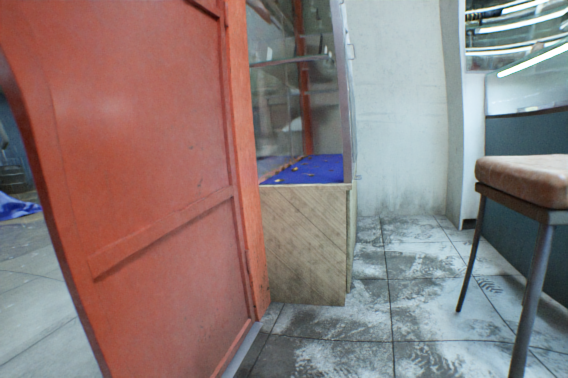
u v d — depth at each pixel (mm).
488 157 670
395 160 1850
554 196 420
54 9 283
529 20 1199
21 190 4736
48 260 1442
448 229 1566
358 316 912
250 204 880
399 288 1047
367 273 1202
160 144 503
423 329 781
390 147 1839
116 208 395
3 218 2674
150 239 457
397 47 1655
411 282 1074
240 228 827
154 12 444
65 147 302
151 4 433
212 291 679
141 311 430
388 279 1127
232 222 804
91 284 324
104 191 371
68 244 294
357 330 838
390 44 1662
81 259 312
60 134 294
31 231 2117
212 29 661
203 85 643
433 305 894
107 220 376
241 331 820
